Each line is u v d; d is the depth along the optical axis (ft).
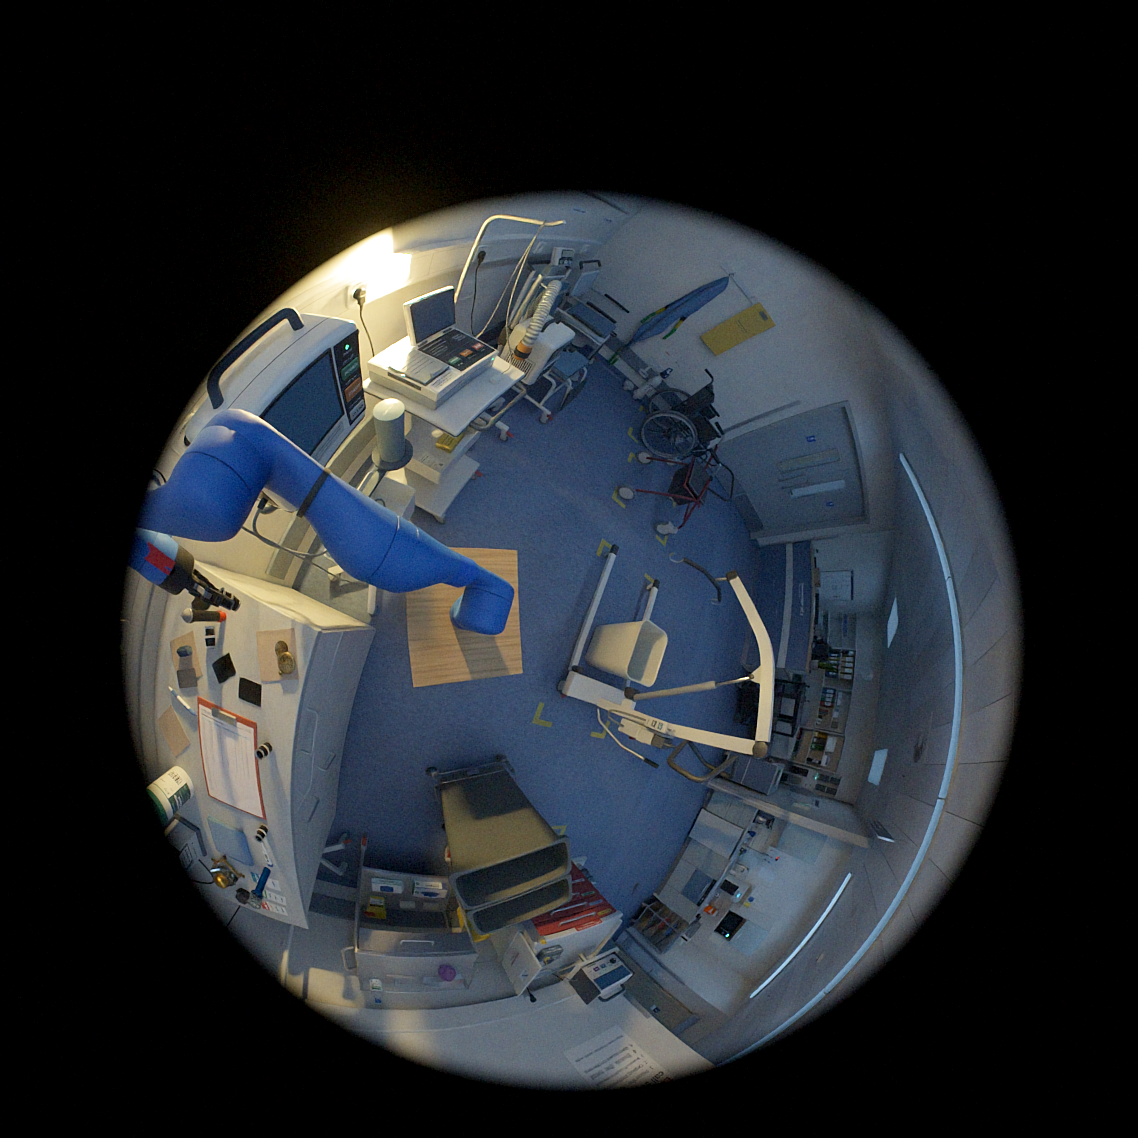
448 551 0.996
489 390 1.907
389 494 2.098
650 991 4.878
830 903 3.544
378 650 3.806
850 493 6.105
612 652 5.335
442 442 2.853
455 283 1.086
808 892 5.180
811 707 13.585
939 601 2.371
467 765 4.770
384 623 3.845
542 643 5.585
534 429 5.034
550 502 5.450
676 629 8.164
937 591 2.439
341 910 2.023
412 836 4.024
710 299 2.353
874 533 6.417
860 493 5.715
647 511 7.196
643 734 4.212
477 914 2.391
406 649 4.091
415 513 3.948
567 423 5.499
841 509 7.115
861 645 11.450
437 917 3.237
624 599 6.806
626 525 6.737
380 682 3.838
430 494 3.657
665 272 1.993
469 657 2.285
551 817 5.961
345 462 2.408
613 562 6.028
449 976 1.491
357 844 3.294
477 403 1.873
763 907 6.336
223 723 0.764
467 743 4.771
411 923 2.734
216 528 0.201
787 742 13.226
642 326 3.864
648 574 7.287
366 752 3.649
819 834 6.076
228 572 1.058
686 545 8.364
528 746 5.524
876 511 5.585
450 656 2.188
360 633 2.637
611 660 5.253
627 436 6.675
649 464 7.236
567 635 5.914
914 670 4.109
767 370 3.760
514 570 2.470
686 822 10.297
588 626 5.732
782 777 12.647
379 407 1.111
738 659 11.378
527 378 2.658
